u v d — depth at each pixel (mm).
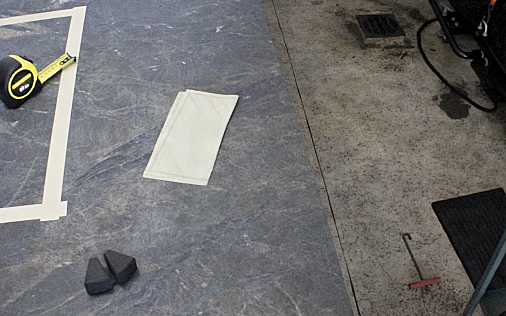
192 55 1227
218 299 834
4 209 946
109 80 1174
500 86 2232
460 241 1815
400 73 2430
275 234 912
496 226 1854
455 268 1772
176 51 1238
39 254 885
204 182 980
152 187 979
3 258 879
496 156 2099
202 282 854
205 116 1094
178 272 865
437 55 2521
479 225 1856
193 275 862
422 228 1880
